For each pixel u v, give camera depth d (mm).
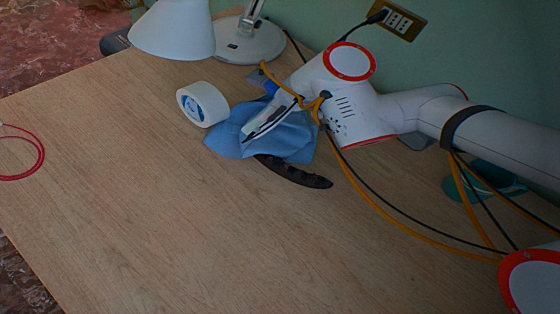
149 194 915
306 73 716
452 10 848
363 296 800
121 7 2323
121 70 1112
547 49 766
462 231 871
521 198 912
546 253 341
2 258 1558
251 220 883
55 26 2238
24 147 980
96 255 841
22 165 953
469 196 869
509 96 870
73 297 797
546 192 941
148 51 750
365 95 667
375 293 803
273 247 851
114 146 982
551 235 867
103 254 842
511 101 873
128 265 830
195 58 758
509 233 869
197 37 742
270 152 922
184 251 846
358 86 671
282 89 791
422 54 958
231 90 1075
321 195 915
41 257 839
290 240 859
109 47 1625
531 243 858
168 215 888
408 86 1040
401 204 904
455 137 612
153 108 1043
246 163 958
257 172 945
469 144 593
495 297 799
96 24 2248
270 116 788
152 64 1124
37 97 1061
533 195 916
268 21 1186
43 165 954
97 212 892
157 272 823
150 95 1066
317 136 994
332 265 832
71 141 989
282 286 809
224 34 1146
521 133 540
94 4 2336
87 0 2354
